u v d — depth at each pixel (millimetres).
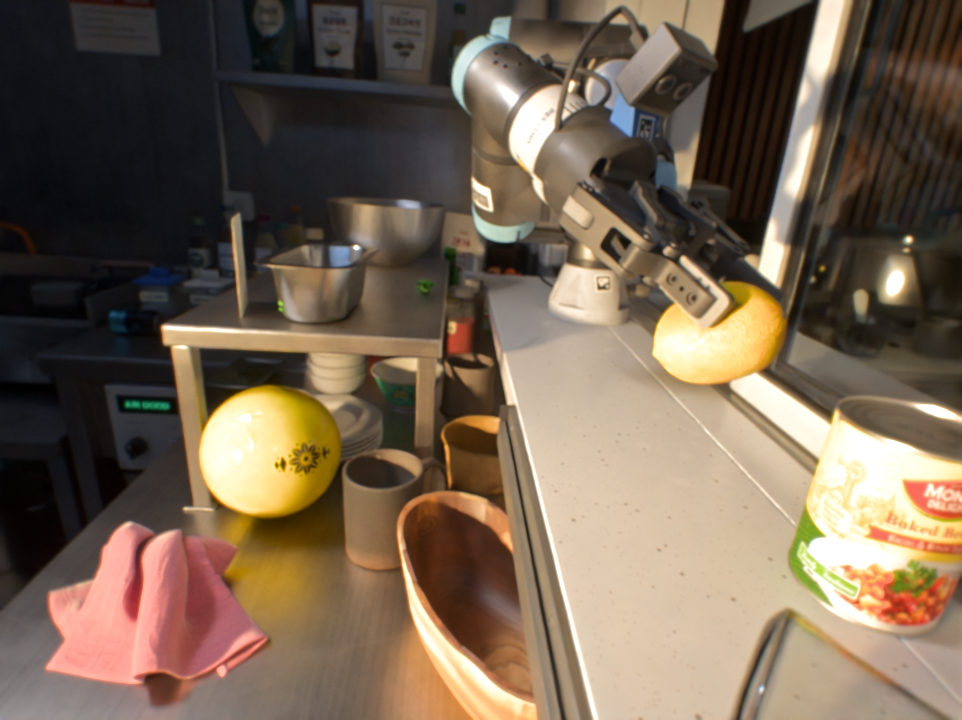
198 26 1477
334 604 495
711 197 1297
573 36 565
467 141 1611
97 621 438
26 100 1520
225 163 1589
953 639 268
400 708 404
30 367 1249
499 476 670
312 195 1646
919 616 263
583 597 281
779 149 1668
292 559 547
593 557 311
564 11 1270
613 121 343
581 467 408
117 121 1550
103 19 1458
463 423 743
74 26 1460
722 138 1642
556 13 1381
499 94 394
